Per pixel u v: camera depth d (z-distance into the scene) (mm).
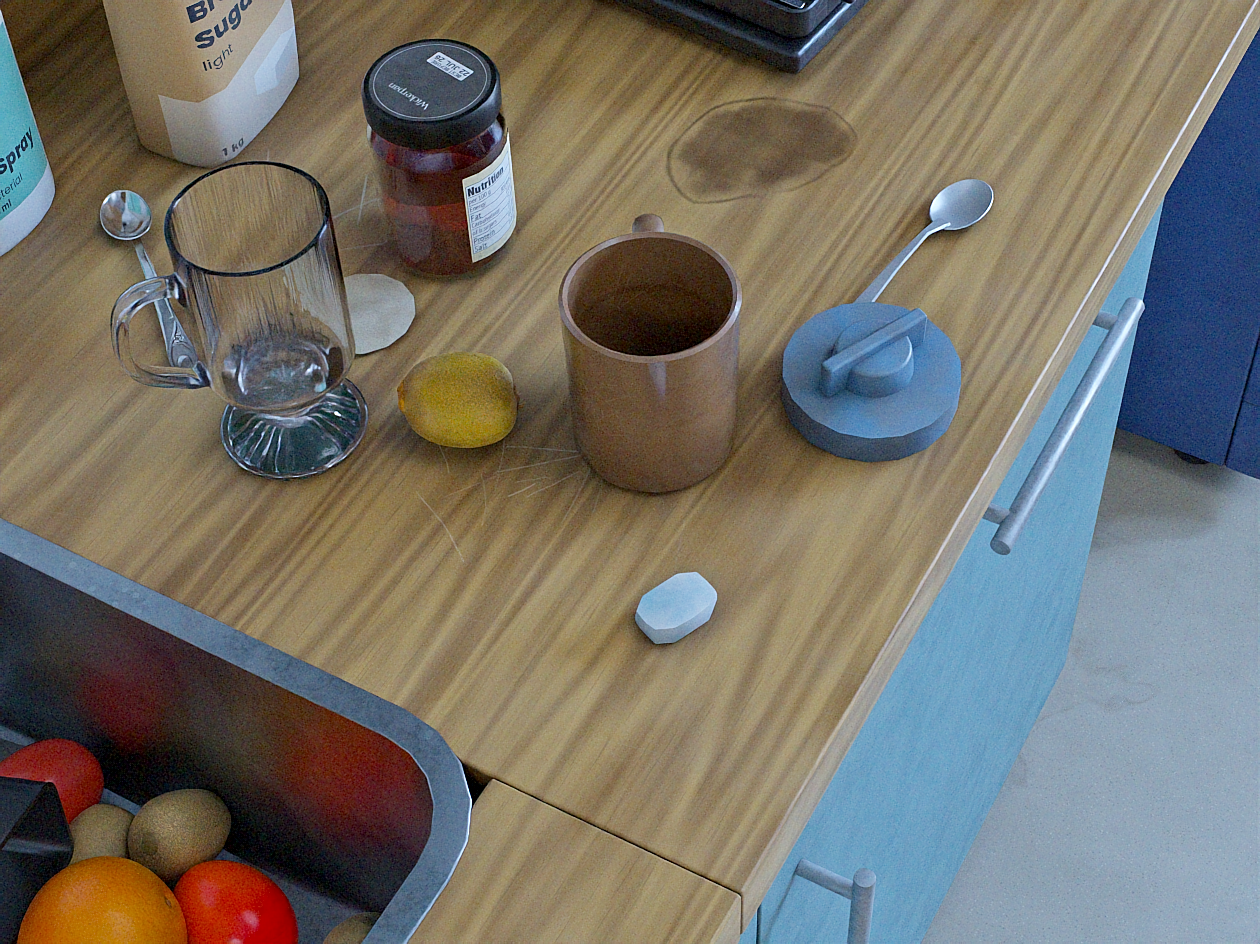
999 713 1602
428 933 863
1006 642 1507
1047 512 1460
